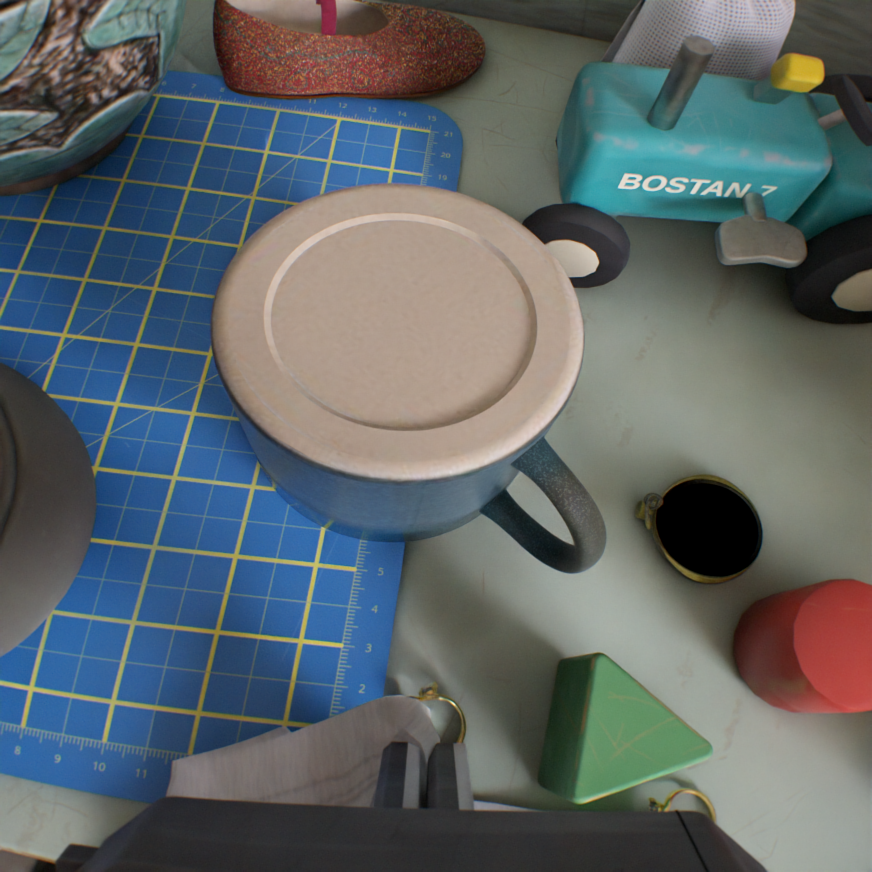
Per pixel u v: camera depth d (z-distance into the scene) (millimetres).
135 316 271
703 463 273
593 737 195
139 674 224
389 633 236
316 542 245
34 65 201
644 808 225
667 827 120
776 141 243
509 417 182
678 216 271
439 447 177
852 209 257
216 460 253
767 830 225
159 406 259
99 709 219
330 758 193
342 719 195
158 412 258
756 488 271
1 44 186
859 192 249
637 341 291
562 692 223
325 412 178
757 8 256
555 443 270
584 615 247
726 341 295
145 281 277
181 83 317
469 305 195
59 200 288
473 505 221
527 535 238
